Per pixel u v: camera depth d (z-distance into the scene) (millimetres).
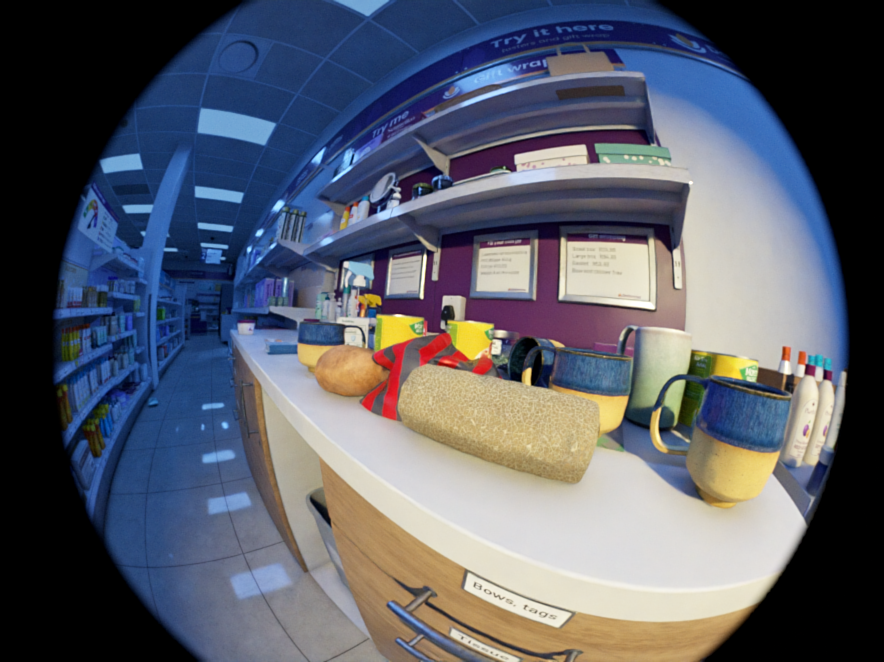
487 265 817
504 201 615
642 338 239
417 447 187
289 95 1230
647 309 520
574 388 196
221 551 470
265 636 212
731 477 61
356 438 187
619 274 566
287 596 442
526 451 137
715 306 402
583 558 75
